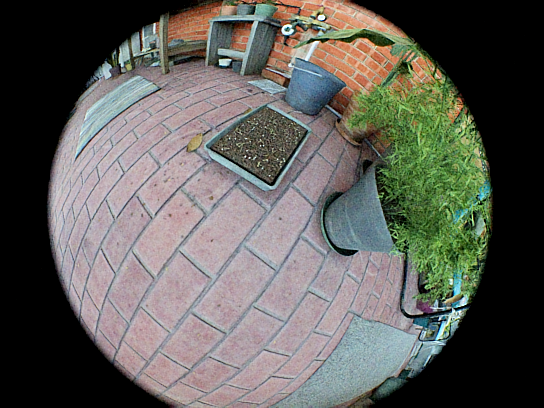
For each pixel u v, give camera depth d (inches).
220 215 11.54
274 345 8.66
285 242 12.57
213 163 12.86
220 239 10.91
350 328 10.93
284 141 14.33
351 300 12.54
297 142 14.97
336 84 13.71
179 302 7.90
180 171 11.49
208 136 13.71
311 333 10.04
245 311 9.47
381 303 13.88
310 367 7.96
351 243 10.77
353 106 17.03
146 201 9.47
